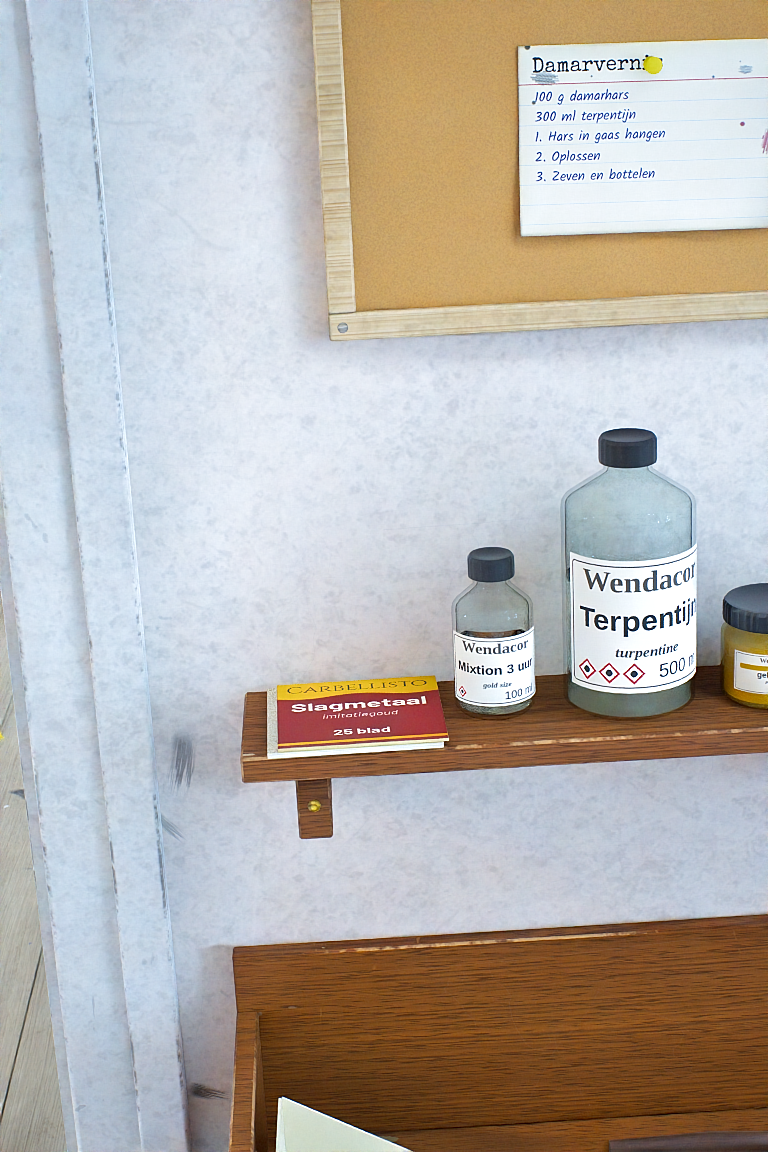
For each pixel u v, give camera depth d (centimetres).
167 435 116.2
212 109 110.2
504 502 118.3
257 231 112.5
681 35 109.0
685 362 115.9
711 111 110.3
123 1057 128.1
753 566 120.2
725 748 112.9
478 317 113.1
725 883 127.1
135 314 113.8
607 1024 128.5
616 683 113.2
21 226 110.5
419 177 111.0
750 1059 129.8
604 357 115.6
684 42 109.0
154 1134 129.4
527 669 115.0
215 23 108.7
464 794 124.4
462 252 112.4
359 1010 127.5
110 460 114.5
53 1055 326.4
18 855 396.2
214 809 124.1
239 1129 114.8
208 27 108.7
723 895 127.4
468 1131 130.4
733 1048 129.4
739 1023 128.8
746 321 115.2
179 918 126.5
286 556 118.9
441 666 121.5
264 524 118.2
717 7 108.5
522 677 114.8
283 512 118.0
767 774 124.7
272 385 115.4
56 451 114.8
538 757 112.7
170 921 126.0
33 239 110.8
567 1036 128.7
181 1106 128.8
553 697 118.3
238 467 117.0
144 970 125.4
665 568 111.2
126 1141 130.2
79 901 124.3
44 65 107.1
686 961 127.2
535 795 124.6
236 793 123.8
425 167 110.8
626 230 111.9
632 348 115.5
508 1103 130.2
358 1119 130.1
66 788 121.7
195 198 111.7
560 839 125.7
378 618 120.4
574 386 116.1
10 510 115.8
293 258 113.1
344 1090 129.4
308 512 118.0
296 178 111.6
